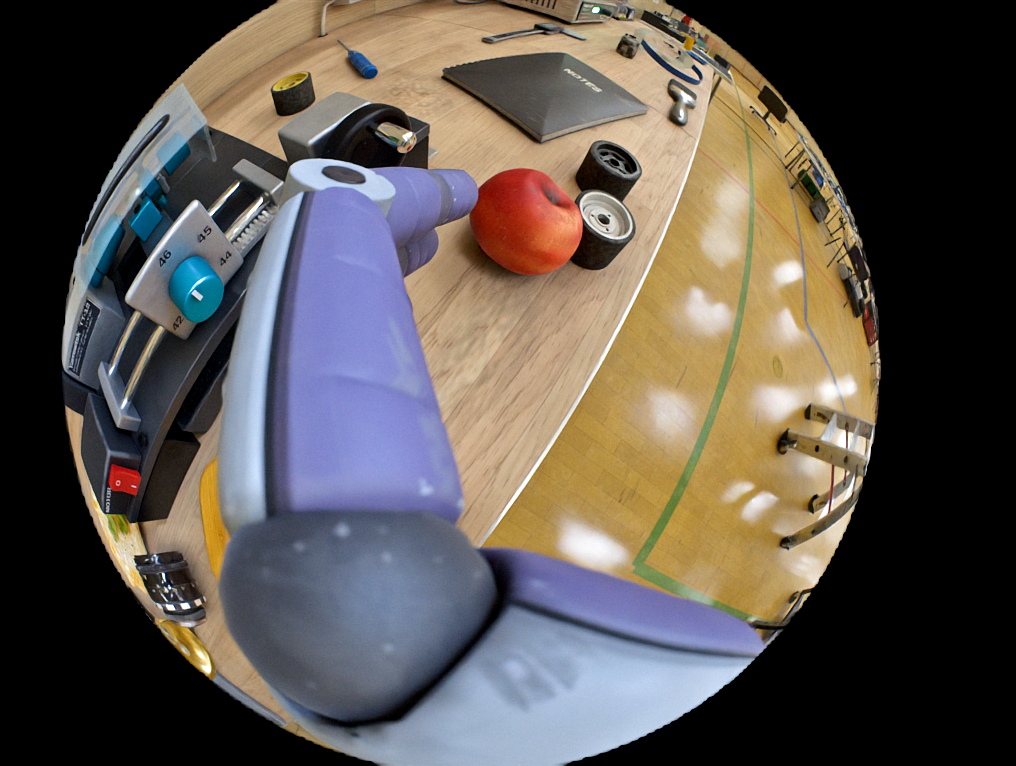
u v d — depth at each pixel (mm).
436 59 293
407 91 269
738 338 1267
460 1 394
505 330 216
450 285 220
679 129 316
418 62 288
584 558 986
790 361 1305
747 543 1041
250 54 238
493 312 218
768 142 2220
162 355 135
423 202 58
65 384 63
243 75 270
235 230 140
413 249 91
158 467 133
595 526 1016
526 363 213
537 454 201
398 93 267
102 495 76
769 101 1855
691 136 318
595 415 1105
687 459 1104
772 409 1213
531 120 256
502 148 256
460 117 263
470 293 220
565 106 270
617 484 1057
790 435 1105
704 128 1768
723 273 1348
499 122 266
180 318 122
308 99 245
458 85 276
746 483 1108
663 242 1327
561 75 291
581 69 305
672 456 1101
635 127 296
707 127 1791
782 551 1040
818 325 1450
